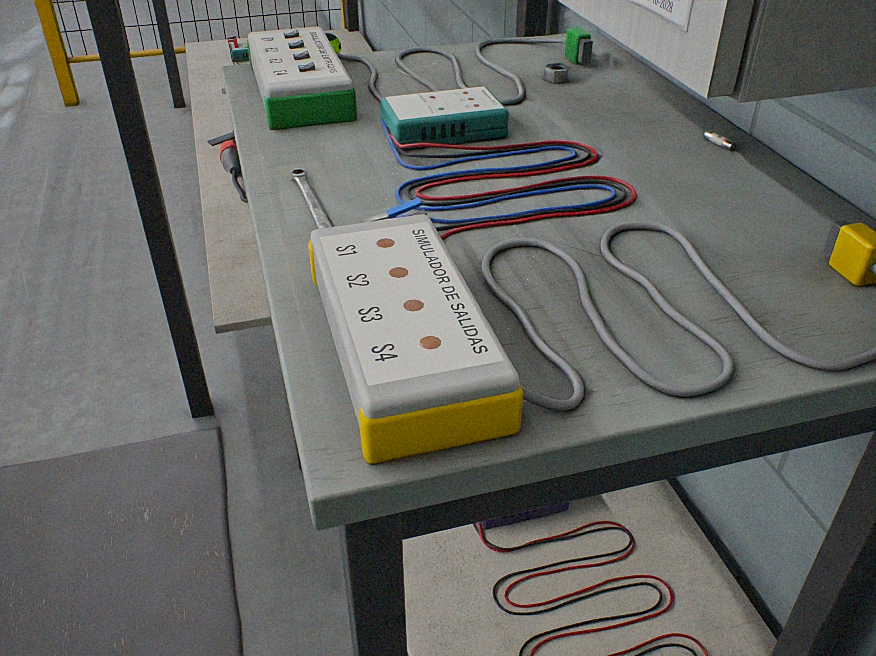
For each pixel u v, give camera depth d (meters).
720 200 0.771
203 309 1.916
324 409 0.537
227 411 1.629
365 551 0.547
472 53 1.124
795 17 0.543
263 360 1.760
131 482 1.472
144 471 1.494
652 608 1.008
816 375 0.563
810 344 0.591
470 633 0.985
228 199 1.899
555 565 1.063
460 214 0.752
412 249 0.609
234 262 1.674
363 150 0.867
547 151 0.862
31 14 3.917
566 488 0.576
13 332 1.846
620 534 1.105
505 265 0.680
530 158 0.849
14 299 1.954
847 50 0.570
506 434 0.513
